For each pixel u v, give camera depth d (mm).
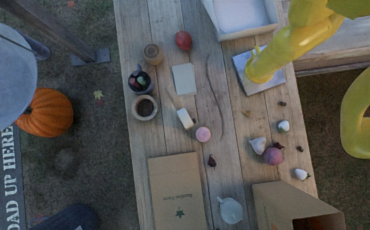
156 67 822
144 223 770
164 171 769
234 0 846
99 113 1556
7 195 1499
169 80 818
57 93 1377
